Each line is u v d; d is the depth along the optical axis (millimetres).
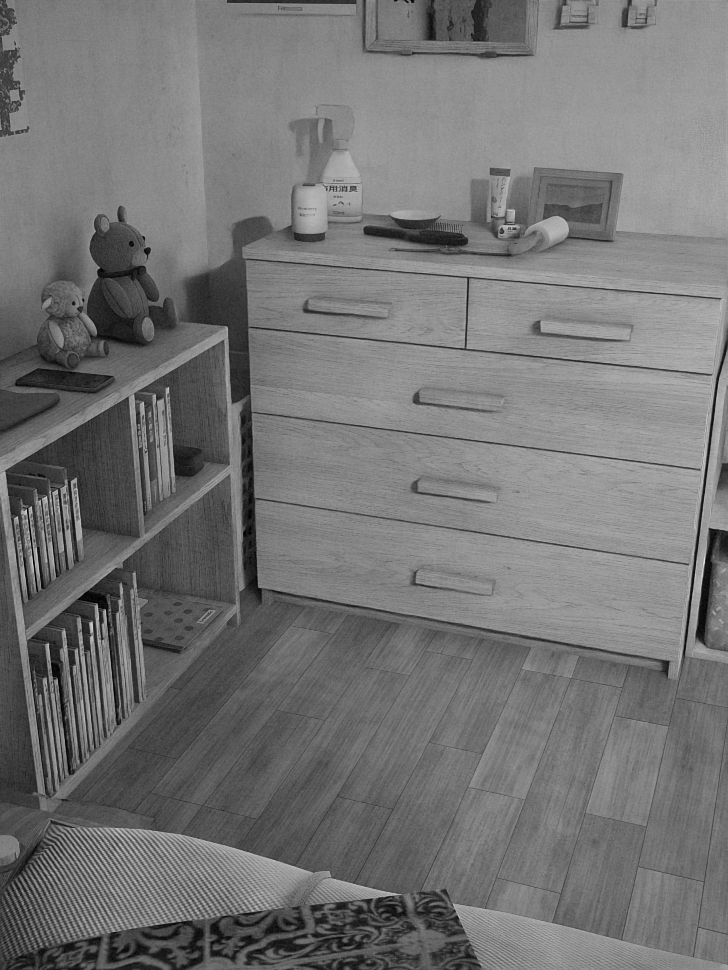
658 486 2295
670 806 2086
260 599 2774
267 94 2739
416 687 2433
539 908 1858
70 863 258
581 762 2202
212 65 2759
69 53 2292
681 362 2193
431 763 2199
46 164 2271
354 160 2725
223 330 2386
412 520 2509
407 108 2640
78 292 2149
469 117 2600
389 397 2423
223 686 2435
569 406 2298
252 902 233
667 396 2225
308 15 2640
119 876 250
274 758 2212
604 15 2432
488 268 2249
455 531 2484
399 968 202
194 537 2602
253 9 2670
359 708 2363
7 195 2172
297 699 2392
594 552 2392
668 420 2241
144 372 2124
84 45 2335
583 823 2044
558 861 1956
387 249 2389
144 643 2468
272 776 2163
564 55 2487
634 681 2454
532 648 2573
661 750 2236
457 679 2460
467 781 2150
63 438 2154
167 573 2665
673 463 2268
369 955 207
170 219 2746
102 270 2326
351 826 2036
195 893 239
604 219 2458
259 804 2090
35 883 249
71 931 227
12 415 1871
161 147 2664
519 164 2600
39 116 2230
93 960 214
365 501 2532
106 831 275
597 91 2490
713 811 2073
